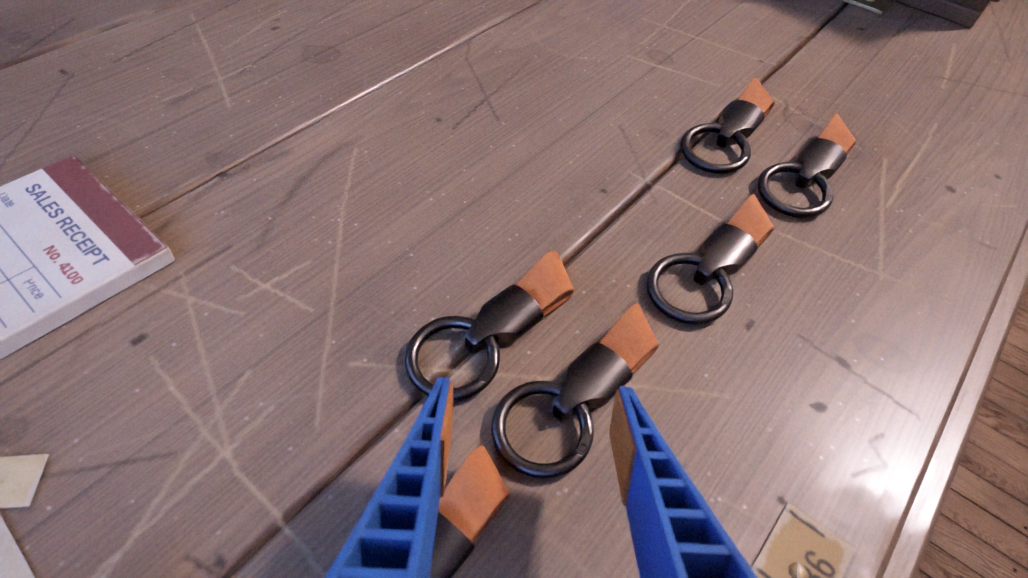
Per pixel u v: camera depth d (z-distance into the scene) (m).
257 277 0.266
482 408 0.233
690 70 0.390
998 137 0.364
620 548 0.204
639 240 0.294
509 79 0.371
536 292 0.257
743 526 0.211
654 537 0.143
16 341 0.233
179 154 0.313
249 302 0.257
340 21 0.402
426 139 0.331
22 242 0.258
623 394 0.187
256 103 0.343
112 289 0.252
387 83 0.365
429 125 0.339
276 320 0.252
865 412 0.242
